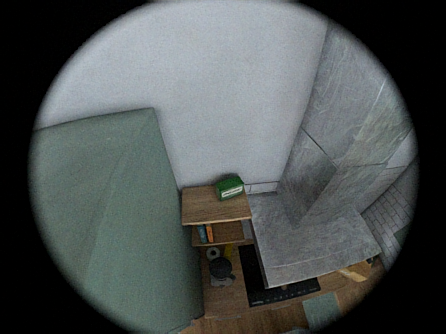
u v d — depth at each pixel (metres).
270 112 0.544
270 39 0.372
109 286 0.175
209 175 0.743
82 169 0.272
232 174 0.756
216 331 1.434
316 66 0.432
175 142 0.590
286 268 0.593
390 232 1.090
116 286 0.190
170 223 0.557
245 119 0.555
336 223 0.729
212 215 0.667
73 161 0.291
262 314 1.565
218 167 0.712
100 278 0.163
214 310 0.993
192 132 0.568
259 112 0.540
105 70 0.371
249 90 0.480
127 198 0.279
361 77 0.294
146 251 0.323
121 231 0.241
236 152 0.661
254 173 0.770
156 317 0.283
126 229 0.258
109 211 0.217
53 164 0.285
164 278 0.397
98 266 0.167
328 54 0.374
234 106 0.515
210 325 1.484
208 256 1.215
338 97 0.382
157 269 0.363
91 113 0.454
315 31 0.353
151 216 0.387
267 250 0.653
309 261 0.607
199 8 0.301
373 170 0.454
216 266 0.926
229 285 1.130
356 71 0.302
